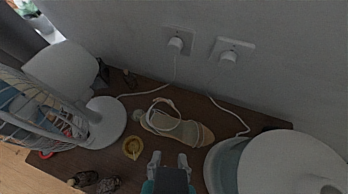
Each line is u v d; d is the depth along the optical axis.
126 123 0.478
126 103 0.511
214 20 0.279
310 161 0.193
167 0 0.278
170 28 0.324
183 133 0.446
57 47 0.255
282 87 0.374
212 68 0.408
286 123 0.463
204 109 0.492
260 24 0.255
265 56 0.310
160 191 0.116
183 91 0.522
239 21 0.264
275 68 0.328
